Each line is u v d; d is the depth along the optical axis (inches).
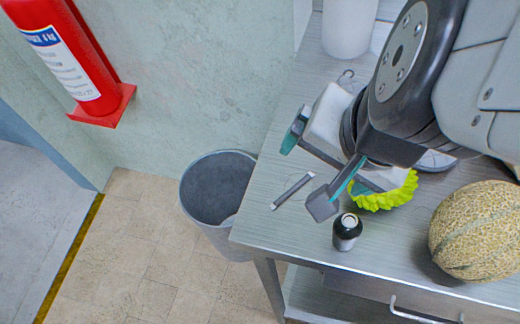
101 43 38.00
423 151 9.41
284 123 24.40
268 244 21.71
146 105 45.89
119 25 35.08
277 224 22.08
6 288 59.53
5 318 57.90
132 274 58.84
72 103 50.30
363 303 46.82
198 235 60.23
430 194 22.05
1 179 66.44
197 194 49.94
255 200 22.70
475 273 16.83
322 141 11.09
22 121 47.04
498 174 22.18
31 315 57.77
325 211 10.51
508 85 4.39
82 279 59.15
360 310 46.57
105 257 60.12
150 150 56.62
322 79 25.38
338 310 46.75
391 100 7.01
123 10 33.31
